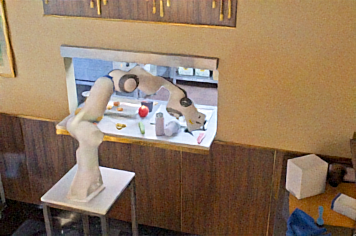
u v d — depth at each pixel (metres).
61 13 2.841
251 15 2.529
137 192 3.267
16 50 3.075
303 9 2.437
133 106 3.283
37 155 3.394
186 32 2.678
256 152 2.859
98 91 2.195
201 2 2.560
